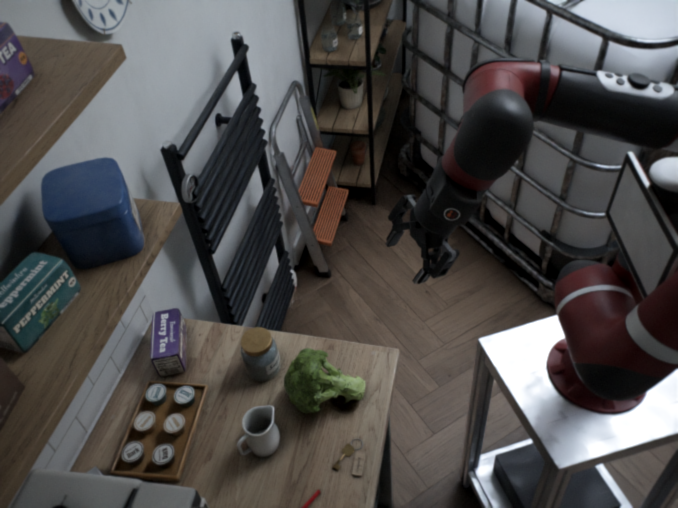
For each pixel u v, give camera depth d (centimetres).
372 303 274.6
